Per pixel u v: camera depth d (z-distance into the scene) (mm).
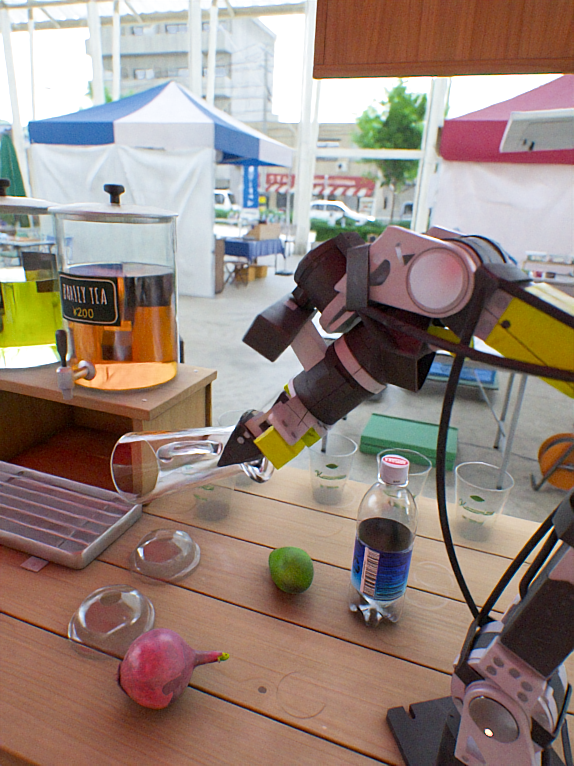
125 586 670
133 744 479
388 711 514
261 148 7833
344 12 770
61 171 7325
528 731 374
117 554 729
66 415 1092
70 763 460
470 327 324
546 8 687
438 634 622
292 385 426
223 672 556
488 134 5062
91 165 7154
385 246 345
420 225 12404
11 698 516
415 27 745
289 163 9040
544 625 348
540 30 697
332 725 506
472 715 394
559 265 4981
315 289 407
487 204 5286
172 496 877
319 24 785
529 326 306
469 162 5210
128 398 803
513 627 363
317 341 417
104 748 474
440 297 328
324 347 425
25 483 881
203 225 6864
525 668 366
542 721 369
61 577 680
